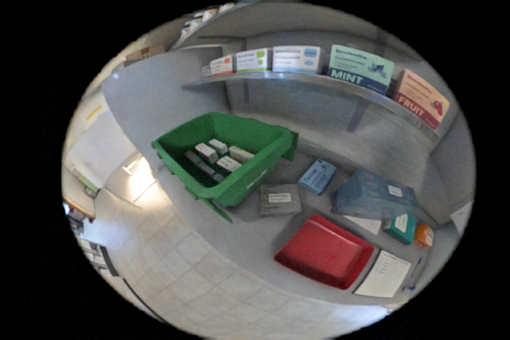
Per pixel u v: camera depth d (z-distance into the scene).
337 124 0.350
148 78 0.155
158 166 0.447
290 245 0.276
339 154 0.439
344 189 0.306
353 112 0.279
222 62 0.160
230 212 0.341
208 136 0.506
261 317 0.329
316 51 0.078
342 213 0.318
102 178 0.435
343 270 0.203
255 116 0.549
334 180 0.427
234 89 0.463
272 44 0.188
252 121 0.356
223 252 0.256
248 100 0.481
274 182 0.418
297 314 0.350
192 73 0.283
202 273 0.693
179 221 1.054
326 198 0.377
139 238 0.768
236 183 0.209
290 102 0.387
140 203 1.112
